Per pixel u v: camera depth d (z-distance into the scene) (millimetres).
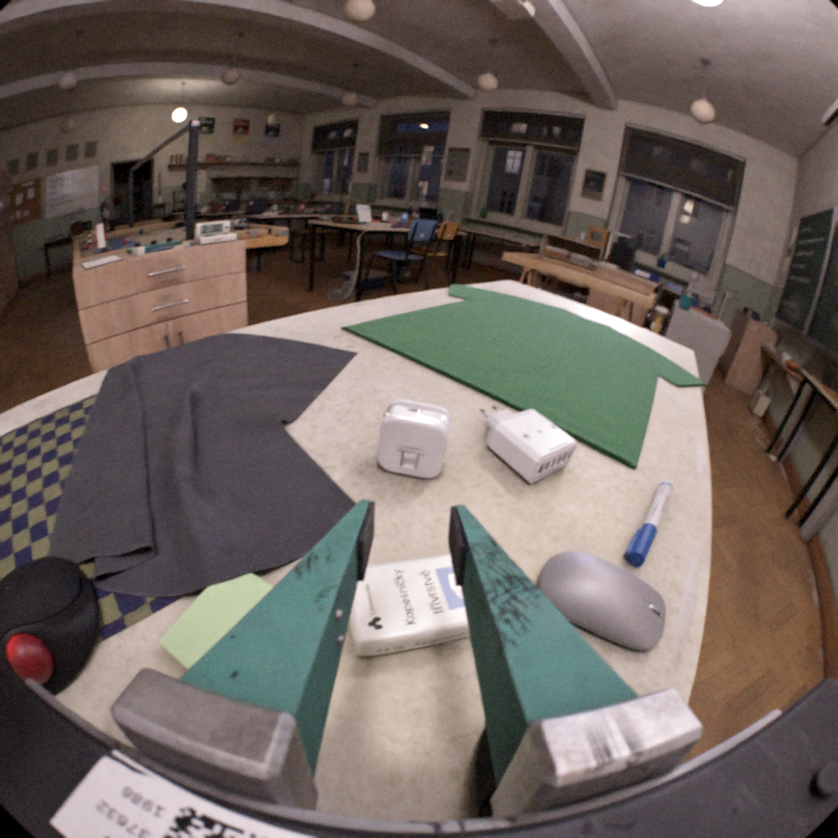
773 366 2519
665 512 307
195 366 427
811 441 1482
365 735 134
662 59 1868
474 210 5657
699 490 342
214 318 1329
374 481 304
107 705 99
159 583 179
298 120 6854
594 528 284
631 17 1410
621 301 1989
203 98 4592
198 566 190
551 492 320
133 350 1086
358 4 1472
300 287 3535
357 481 301
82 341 1965
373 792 106
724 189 3084
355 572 98
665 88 2440
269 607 61
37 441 244
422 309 750
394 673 168
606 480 343
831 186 1291
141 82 2925
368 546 114
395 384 457
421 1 1973
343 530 103
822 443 1326
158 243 1147
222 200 6288
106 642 131
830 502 996
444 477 321
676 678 158
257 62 3375
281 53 3179
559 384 520
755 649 697
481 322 728
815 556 982
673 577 237
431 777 116
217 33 2204
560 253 4242
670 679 159
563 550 261
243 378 417
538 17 1756
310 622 58
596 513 300
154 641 147
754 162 2500
